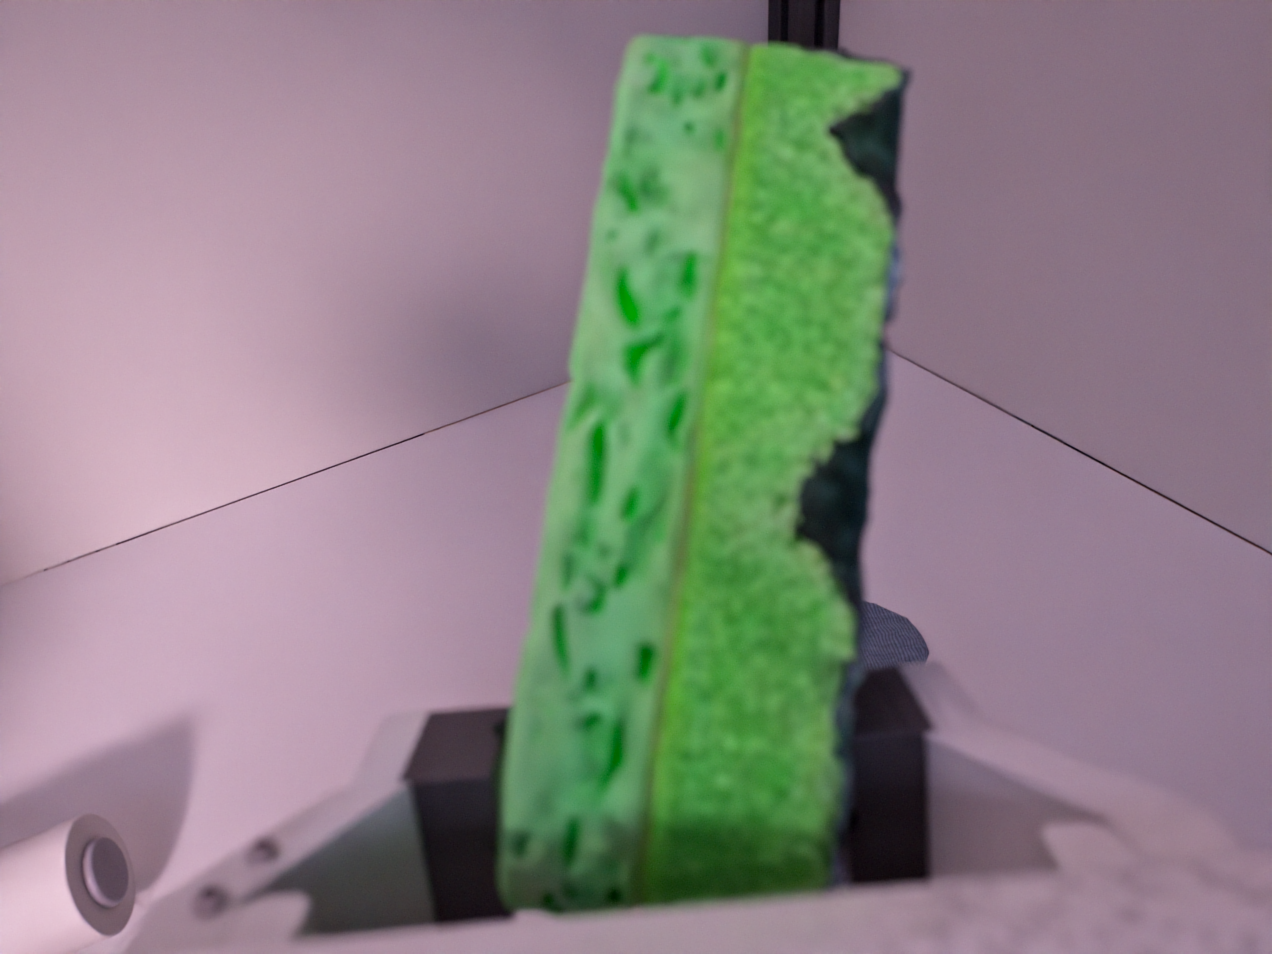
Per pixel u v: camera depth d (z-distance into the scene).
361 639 0.552
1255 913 0.053
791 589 0.082
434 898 0.095
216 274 0.592
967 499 0.622
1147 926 0.052
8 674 0.548
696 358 0.088
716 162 0.092
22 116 0.501
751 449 0.086
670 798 0.080
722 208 0.091
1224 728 0.463
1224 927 0.052
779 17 0.705
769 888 0.081
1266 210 0.494
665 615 0.082
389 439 0.718
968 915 0.055
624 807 0.080
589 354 0.088
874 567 0.574
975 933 0.053
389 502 0.661
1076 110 0.567
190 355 0.608
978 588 0.553
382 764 0.095
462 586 0.584
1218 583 0.544
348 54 0.572
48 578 0.617
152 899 0.425
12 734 0.510
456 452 0.707
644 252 0.090
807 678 0.080
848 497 0.086
